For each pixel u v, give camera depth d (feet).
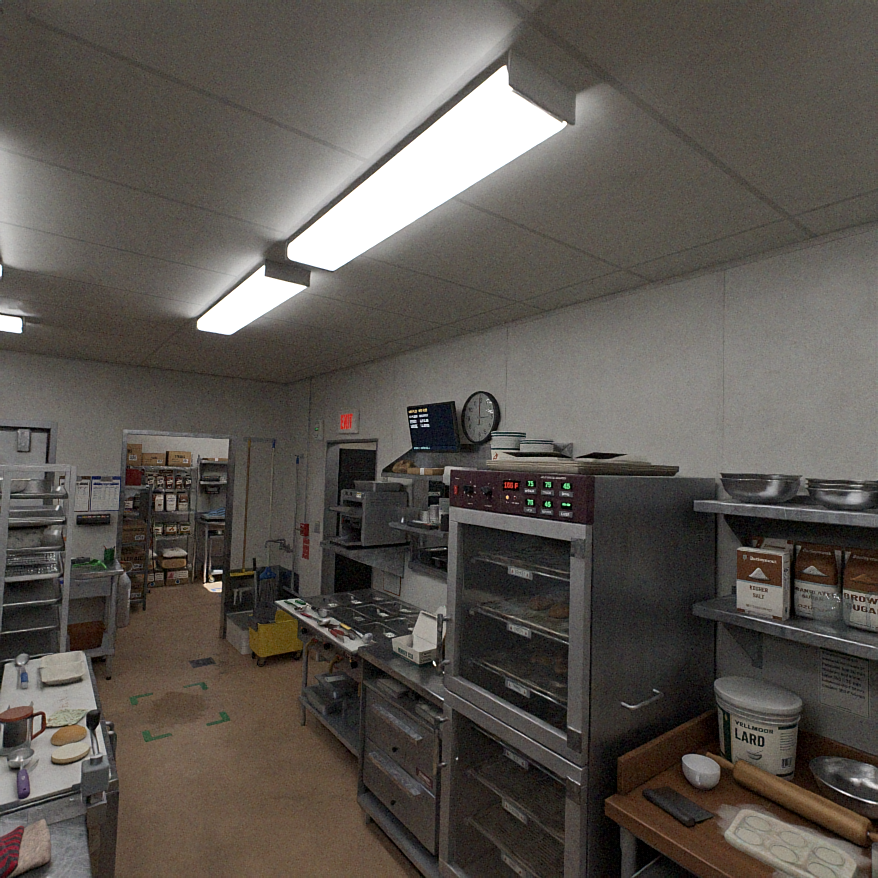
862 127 4.150
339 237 5.924
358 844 8.389
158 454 24.803
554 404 9.072
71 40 3.526
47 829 4.201
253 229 6.355
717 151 4.520
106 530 15.736
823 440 5.922
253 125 4.367
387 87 3.874
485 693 6.191
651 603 5.803
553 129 3.912
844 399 5.786
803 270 6.167
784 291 6.315
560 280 7.755
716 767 5.340
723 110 4.006
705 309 7.066
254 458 18.407
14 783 4.931
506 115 3.772
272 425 18.810
